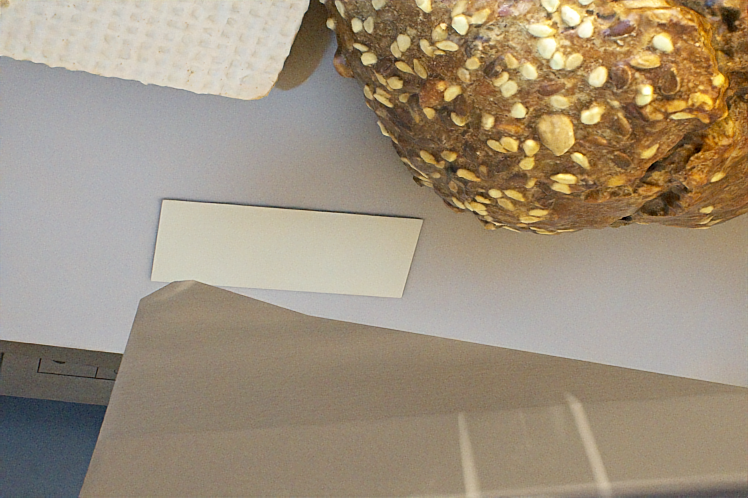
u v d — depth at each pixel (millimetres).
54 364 1187
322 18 279
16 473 1202
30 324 319
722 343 340
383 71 260
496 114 256
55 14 258
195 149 294
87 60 264
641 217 289
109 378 1201
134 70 266
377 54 259
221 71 267
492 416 51
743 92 254
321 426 51
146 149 293
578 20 240
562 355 338
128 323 321
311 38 281
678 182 268
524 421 50
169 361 72
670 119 250
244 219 305
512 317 329
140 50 264
